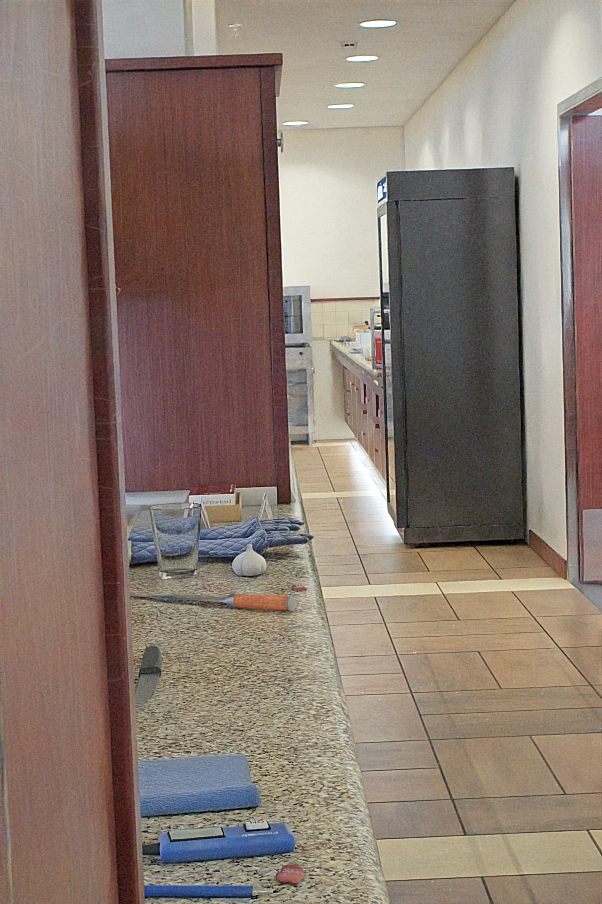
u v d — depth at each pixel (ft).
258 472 12.573
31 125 1.681
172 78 12.284
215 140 12.334
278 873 4.580
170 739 6.069
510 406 29.203
